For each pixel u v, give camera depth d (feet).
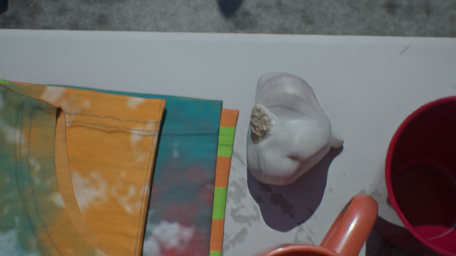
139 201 1.380
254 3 4.218
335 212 1.431
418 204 1.412
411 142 1.328
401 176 1.428
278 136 1.316
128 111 1.446
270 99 1.333
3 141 1.408
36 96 1.443
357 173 1.454
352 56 1.528
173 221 1.387
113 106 1.448
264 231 1.420
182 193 1.408
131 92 1.479
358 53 1.530
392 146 1.158
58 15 4.193
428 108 1.181
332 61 1.524
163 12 4.200
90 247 1.354
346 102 1.498
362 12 4.203
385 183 1.144
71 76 1.513
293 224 1.424
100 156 1.418
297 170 1.311
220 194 1.428
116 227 1.375
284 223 1.425
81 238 1.359
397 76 1.515
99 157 1.417
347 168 1.457
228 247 1.411
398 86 1.508
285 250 1.108
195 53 1.529
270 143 1.325
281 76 1.340
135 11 4.201
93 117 1.438
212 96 1.501
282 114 1.323
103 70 1.517
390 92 1.504
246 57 1.526
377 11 4.206
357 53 1.530
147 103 1.450
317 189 1.444
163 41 1.537
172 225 1.384
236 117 1.483
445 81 1.512
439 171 1.430
